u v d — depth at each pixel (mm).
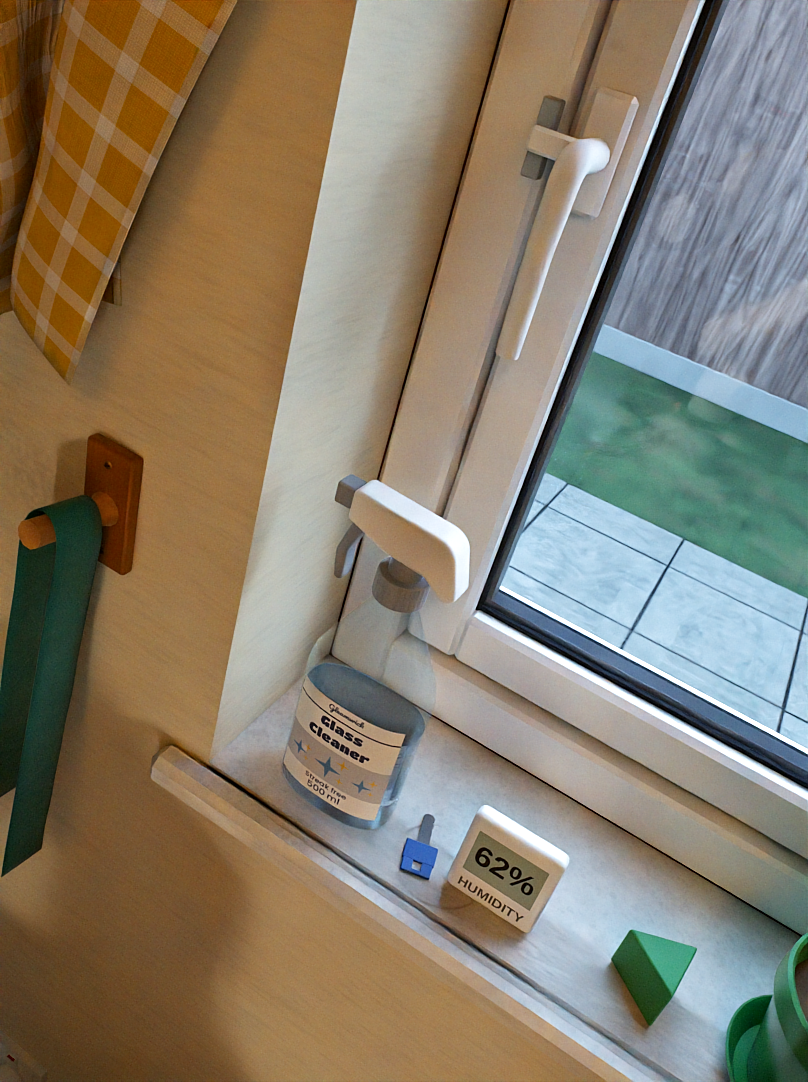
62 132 420
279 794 625
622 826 674
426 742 702
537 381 585
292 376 481
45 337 483
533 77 504
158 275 488
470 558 663
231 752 645
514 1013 540
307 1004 690
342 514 640
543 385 584
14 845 635
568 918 600
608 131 497
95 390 546
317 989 675
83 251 441
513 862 566
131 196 415
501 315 578
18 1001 958
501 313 576
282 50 404
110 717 672
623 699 651
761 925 636
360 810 601
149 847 715
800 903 624
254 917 680
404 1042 647
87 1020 893
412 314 585
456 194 559
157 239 479
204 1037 789
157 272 488
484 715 699
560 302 557
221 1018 762
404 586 522
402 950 568
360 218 467
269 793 623
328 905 629
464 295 574
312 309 467
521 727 685
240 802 611
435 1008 615
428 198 527
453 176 543
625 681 662
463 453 649
